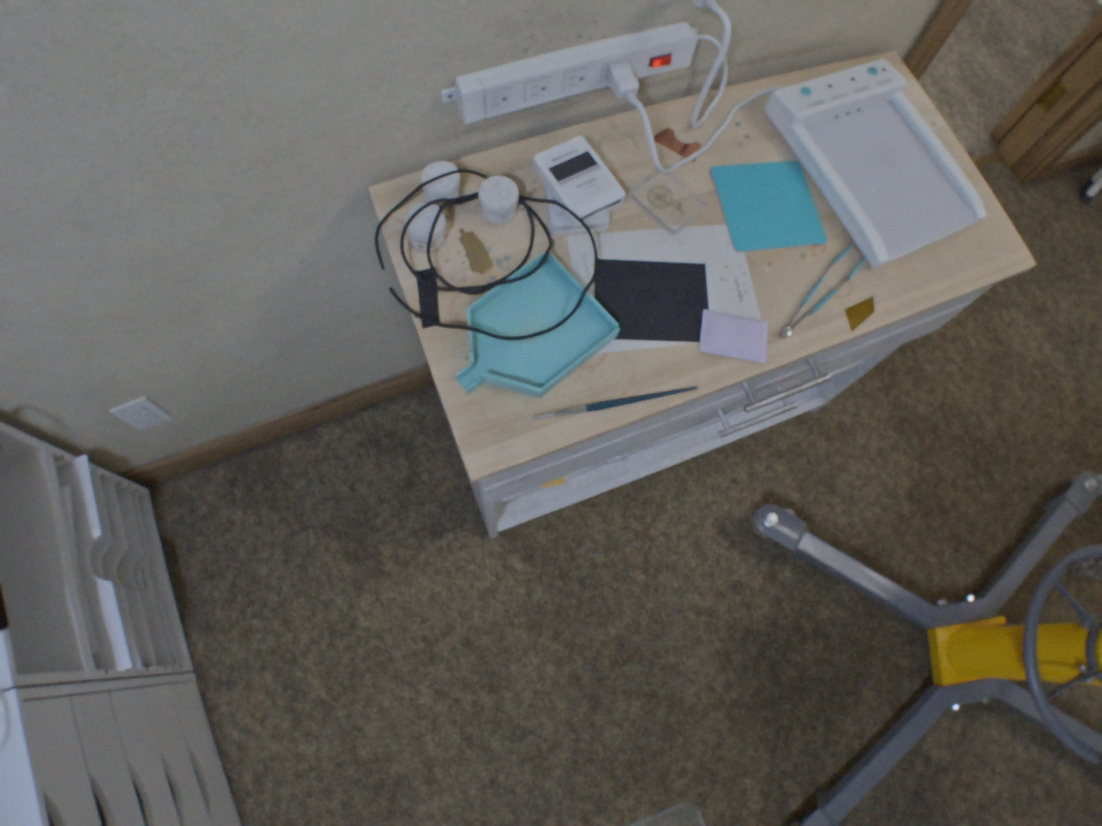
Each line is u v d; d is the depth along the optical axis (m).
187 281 0.918
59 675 0.911
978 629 1.271
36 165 0.631
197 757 1.221
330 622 1.415
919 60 1.030
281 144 0.760
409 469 1.521
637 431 0.910
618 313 0.823
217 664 1.377
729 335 0.806
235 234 0.872
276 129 0.736
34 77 0.545
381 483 1.509
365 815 1.296
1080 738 1.268
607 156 0.892
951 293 0.849
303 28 0.627
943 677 1.315
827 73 0.955
